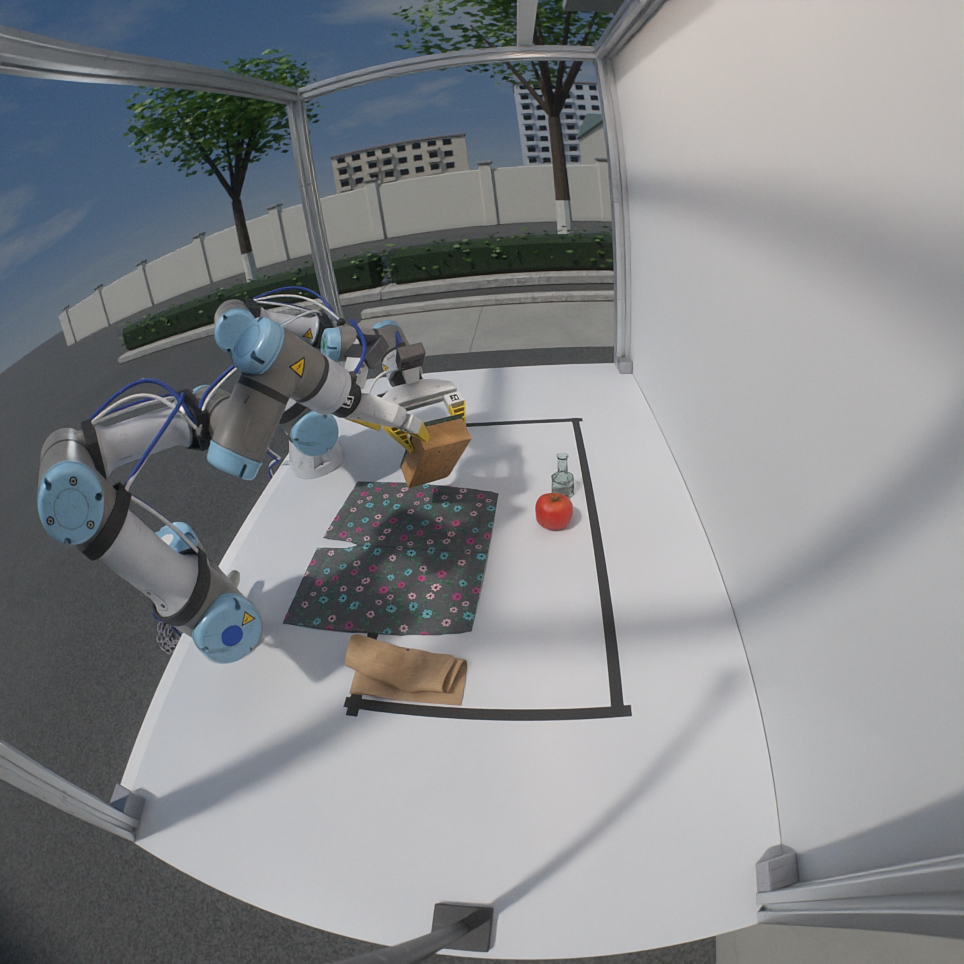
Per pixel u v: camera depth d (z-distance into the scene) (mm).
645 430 960
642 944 224
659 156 644
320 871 330
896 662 198
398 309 5197
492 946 252
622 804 378
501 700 515
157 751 440
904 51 83
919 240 148
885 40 90
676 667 510
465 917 279
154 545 377
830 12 114
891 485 232
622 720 467
